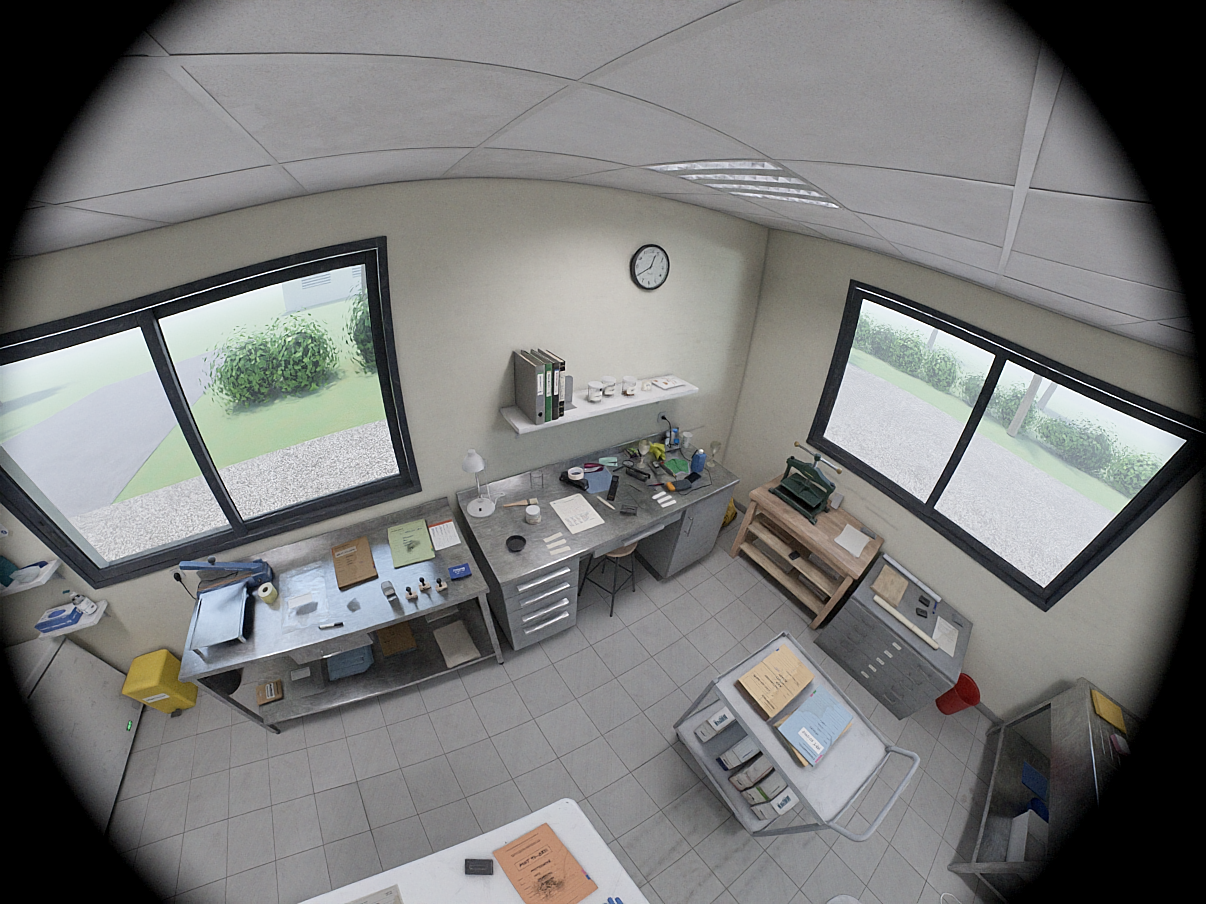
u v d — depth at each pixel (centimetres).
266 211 92.1
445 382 183.3
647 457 275.9
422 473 201.2
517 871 74.7
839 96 29.7
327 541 180.5
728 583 288.5
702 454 256.2
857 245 181.3
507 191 146.7
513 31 26.0
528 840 85.2
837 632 210.5
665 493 241.4
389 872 66.5
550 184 154.8
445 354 175.8
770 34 21.7
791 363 275.5
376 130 53.6
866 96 27.1
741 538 297.8
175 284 81.3
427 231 138.5
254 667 171.4
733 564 306.3
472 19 22.7
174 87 18.0
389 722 170.7
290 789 115.7
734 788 137.9
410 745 161.2
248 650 112.6
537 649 233.8
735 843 119.8
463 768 155.7
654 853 119.4
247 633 119.5
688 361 273.4
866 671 188.4
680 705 200.4
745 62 28.7
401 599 158.5
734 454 358.0
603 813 140.2
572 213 169.8
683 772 160.8
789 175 79.5
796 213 142.8
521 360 189.3
